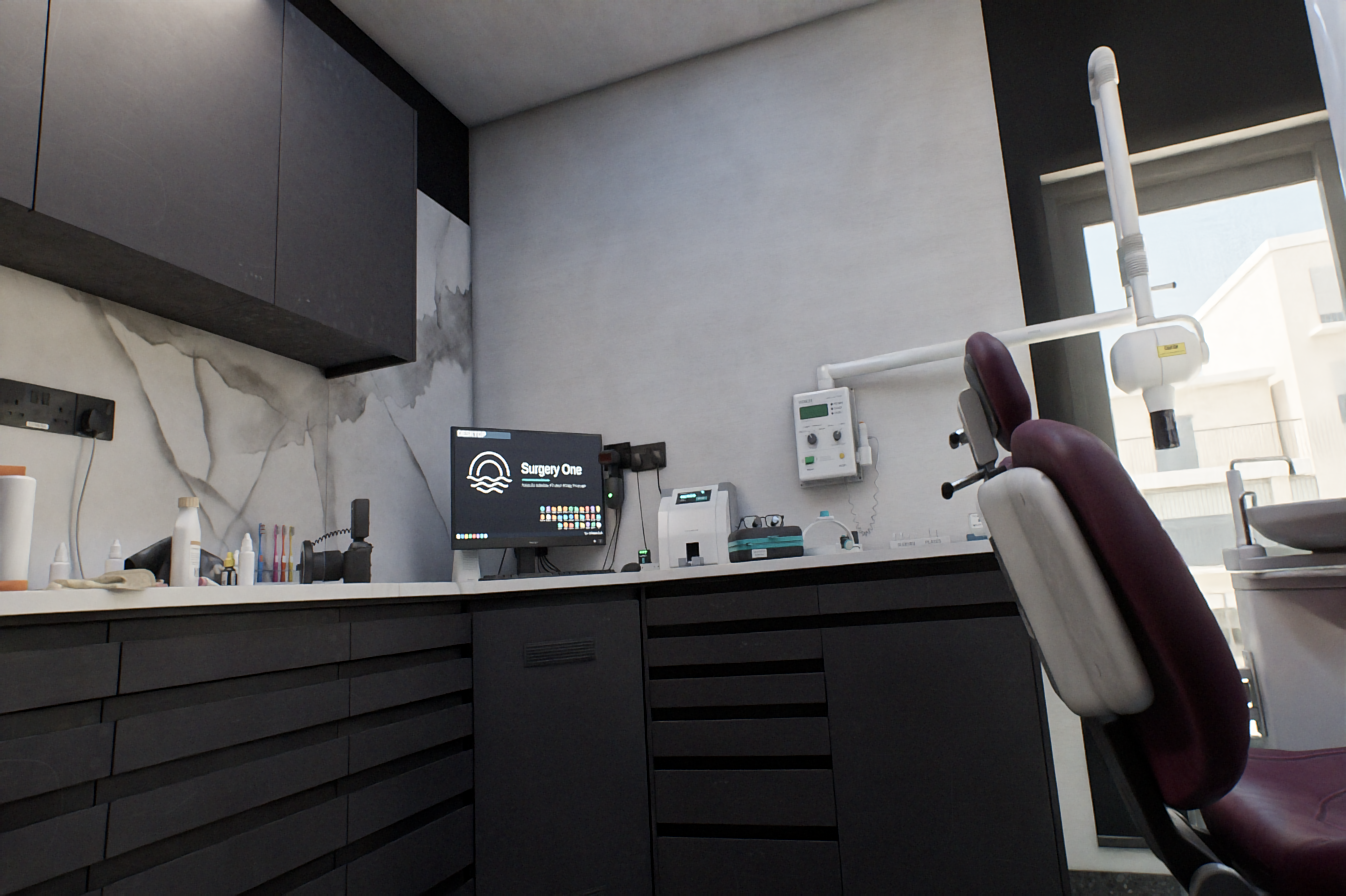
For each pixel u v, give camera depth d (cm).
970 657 201.0
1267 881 94.7
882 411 269.5
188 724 131.4
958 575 204.7
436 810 193.9
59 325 173.9
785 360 283.9
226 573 146.1
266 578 218.6
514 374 322.5
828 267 283.3
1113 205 238.9
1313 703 140.5
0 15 138.4
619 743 223.4
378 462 267.8
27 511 115.5
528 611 218.6
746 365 288.7
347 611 172.6
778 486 278.2
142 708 127.5
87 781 115.9
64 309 175.3
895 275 274.6
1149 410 220.9
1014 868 191.0
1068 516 91.6
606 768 220.5
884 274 276.0
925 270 271.2
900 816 201.3
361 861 164.6
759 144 299.5
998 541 113.3
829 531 269.9
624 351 306.7
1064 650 104.9
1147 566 84.3
